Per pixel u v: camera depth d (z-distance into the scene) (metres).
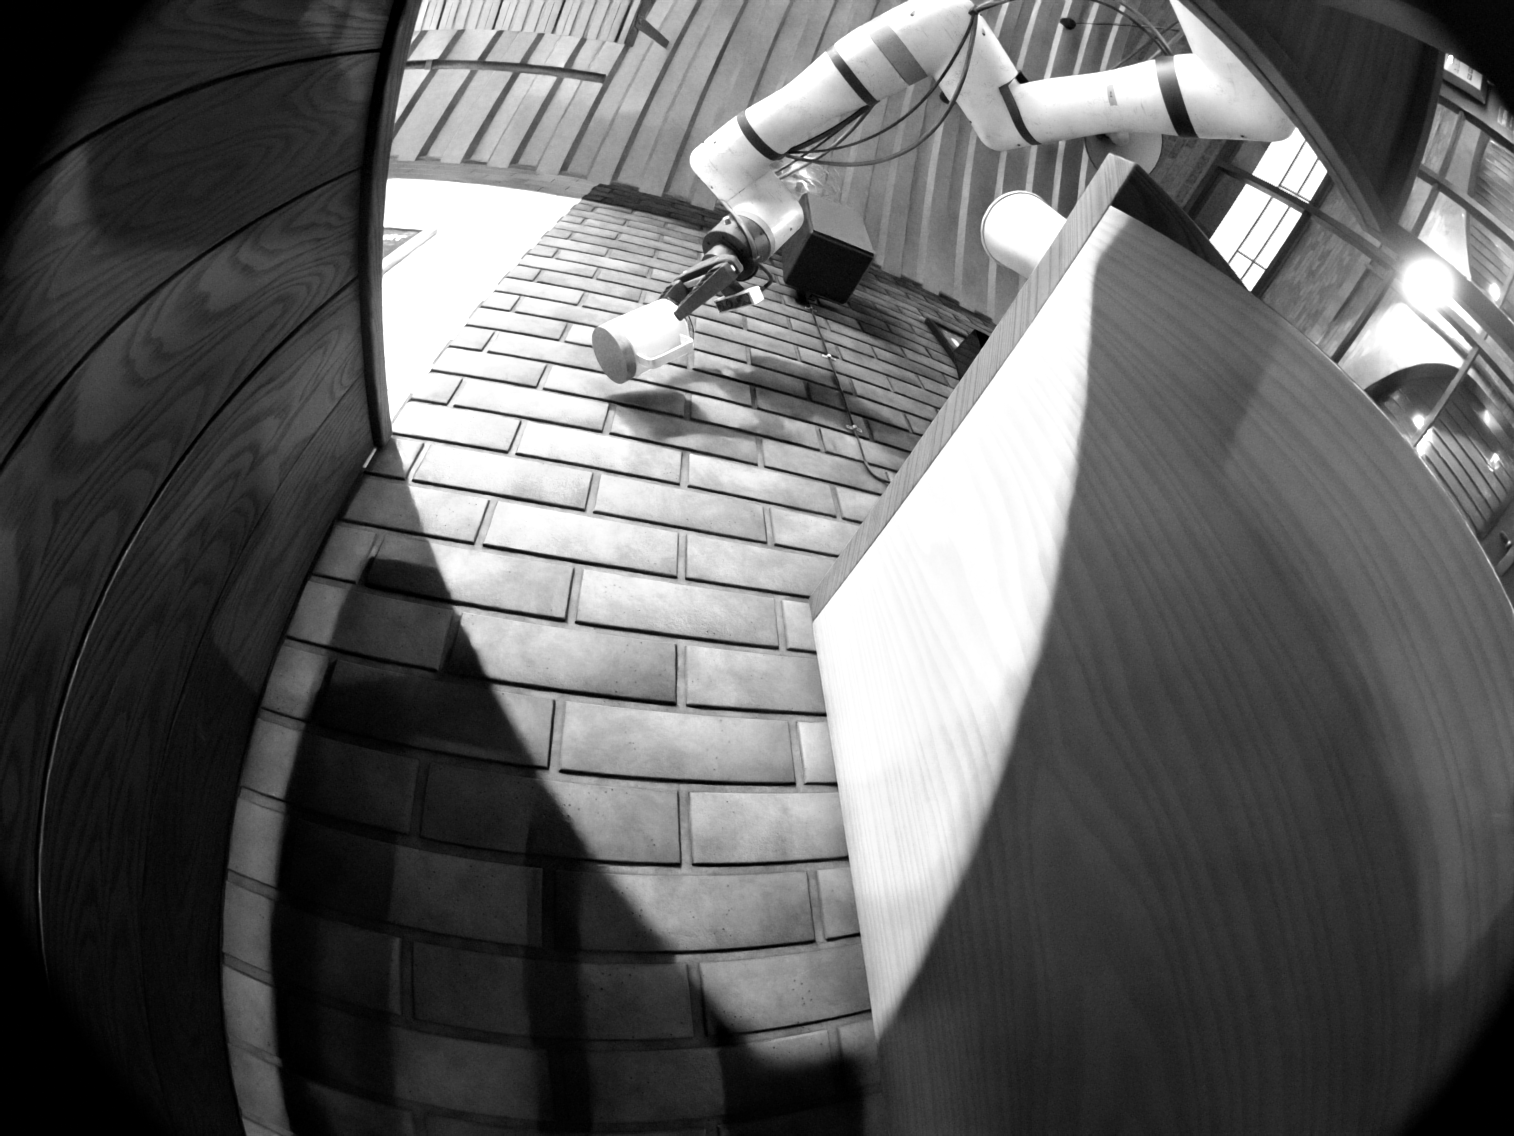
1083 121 0.470
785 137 0.645
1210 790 0.168
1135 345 0.241
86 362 0.066
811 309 1.238
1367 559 0.116
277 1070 0.110
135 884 0.084
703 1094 0.254
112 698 0.107
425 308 0.700
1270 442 0.164
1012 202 0.379
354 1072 0.152
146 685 0.142
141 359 0.111
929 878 0.330
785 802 0.450
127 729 0.117
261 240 0.185
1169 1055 0.122
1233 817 0.152
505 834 0.338
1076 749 0.247
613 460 0.642
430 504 0.492
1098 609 0.253
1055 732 0.264
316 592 0.375
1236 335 0.178
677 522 0.618
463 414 0.590
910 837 0.362
